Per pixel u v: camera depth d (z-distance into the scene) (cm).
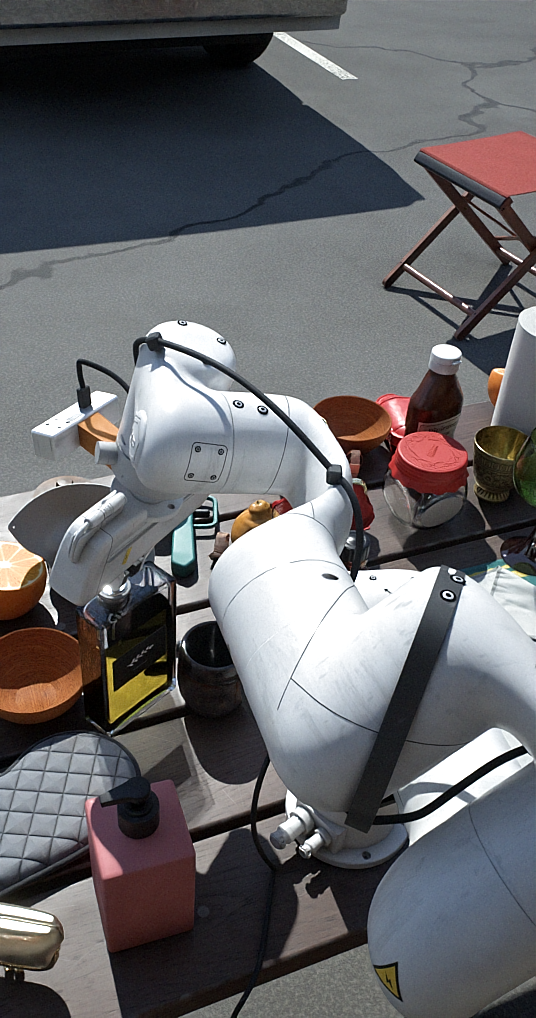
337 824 88.2
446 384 126.2
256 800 78.1
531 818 46.0
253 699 51.0
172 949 83.1
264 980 83.8
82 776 93.0
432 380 126.5
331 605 51.4
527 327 126.3
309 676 48.0
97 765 94.0
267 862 86.0
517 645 45.8
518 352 128.1
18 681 103.8
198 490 67.2
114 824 77.7
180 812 79.4
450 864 47.3
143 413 65.6
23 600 107.4
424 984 46.7
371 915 49.9
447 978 46.3
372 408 143.1
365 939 86.8
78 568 75.7
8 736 99.5
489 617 46.0
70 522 113.4
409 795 59.5
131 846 76.2
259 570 53.7
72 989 80.1
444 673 44.8
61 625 111.9
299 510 57.7
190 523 123.9
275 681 49.2
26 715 95.3
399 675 45.4
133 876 75.3
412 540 126.8
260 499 131.9
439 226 338.2
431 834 50.0
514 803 47.1
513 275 310.2
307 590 52.1
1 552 111.4
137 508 78.4
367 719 45.7
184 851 76.6
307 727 46.9
